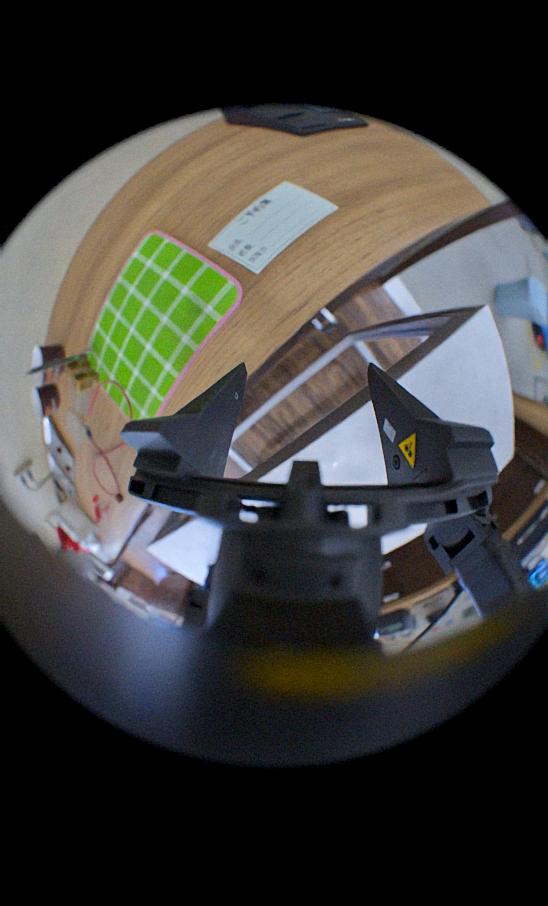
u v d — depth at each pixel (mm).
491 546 73
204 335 196
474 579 73
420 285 665
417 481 65
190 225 127
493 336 120
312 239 136
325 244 137
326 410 1088
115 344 205
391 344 868
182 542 373
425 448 61
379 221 105
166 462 72
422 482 61
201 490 72
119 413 263
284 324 188
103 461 327
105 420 274
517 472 365
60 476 427
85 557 934
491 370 141
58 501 623
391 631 419
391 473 91
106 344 205
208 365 216
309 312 179
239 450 1273
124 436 65
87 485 399
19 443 236
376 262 138
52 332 191
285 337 195
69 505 471
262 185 93
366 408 197
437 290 646
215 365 216
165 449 68
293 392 1065
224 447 109
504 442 178
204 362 215
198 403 88
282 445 1220
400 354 883
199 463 86
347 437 215
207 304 179
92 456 329
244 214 121
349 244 132
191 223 125
